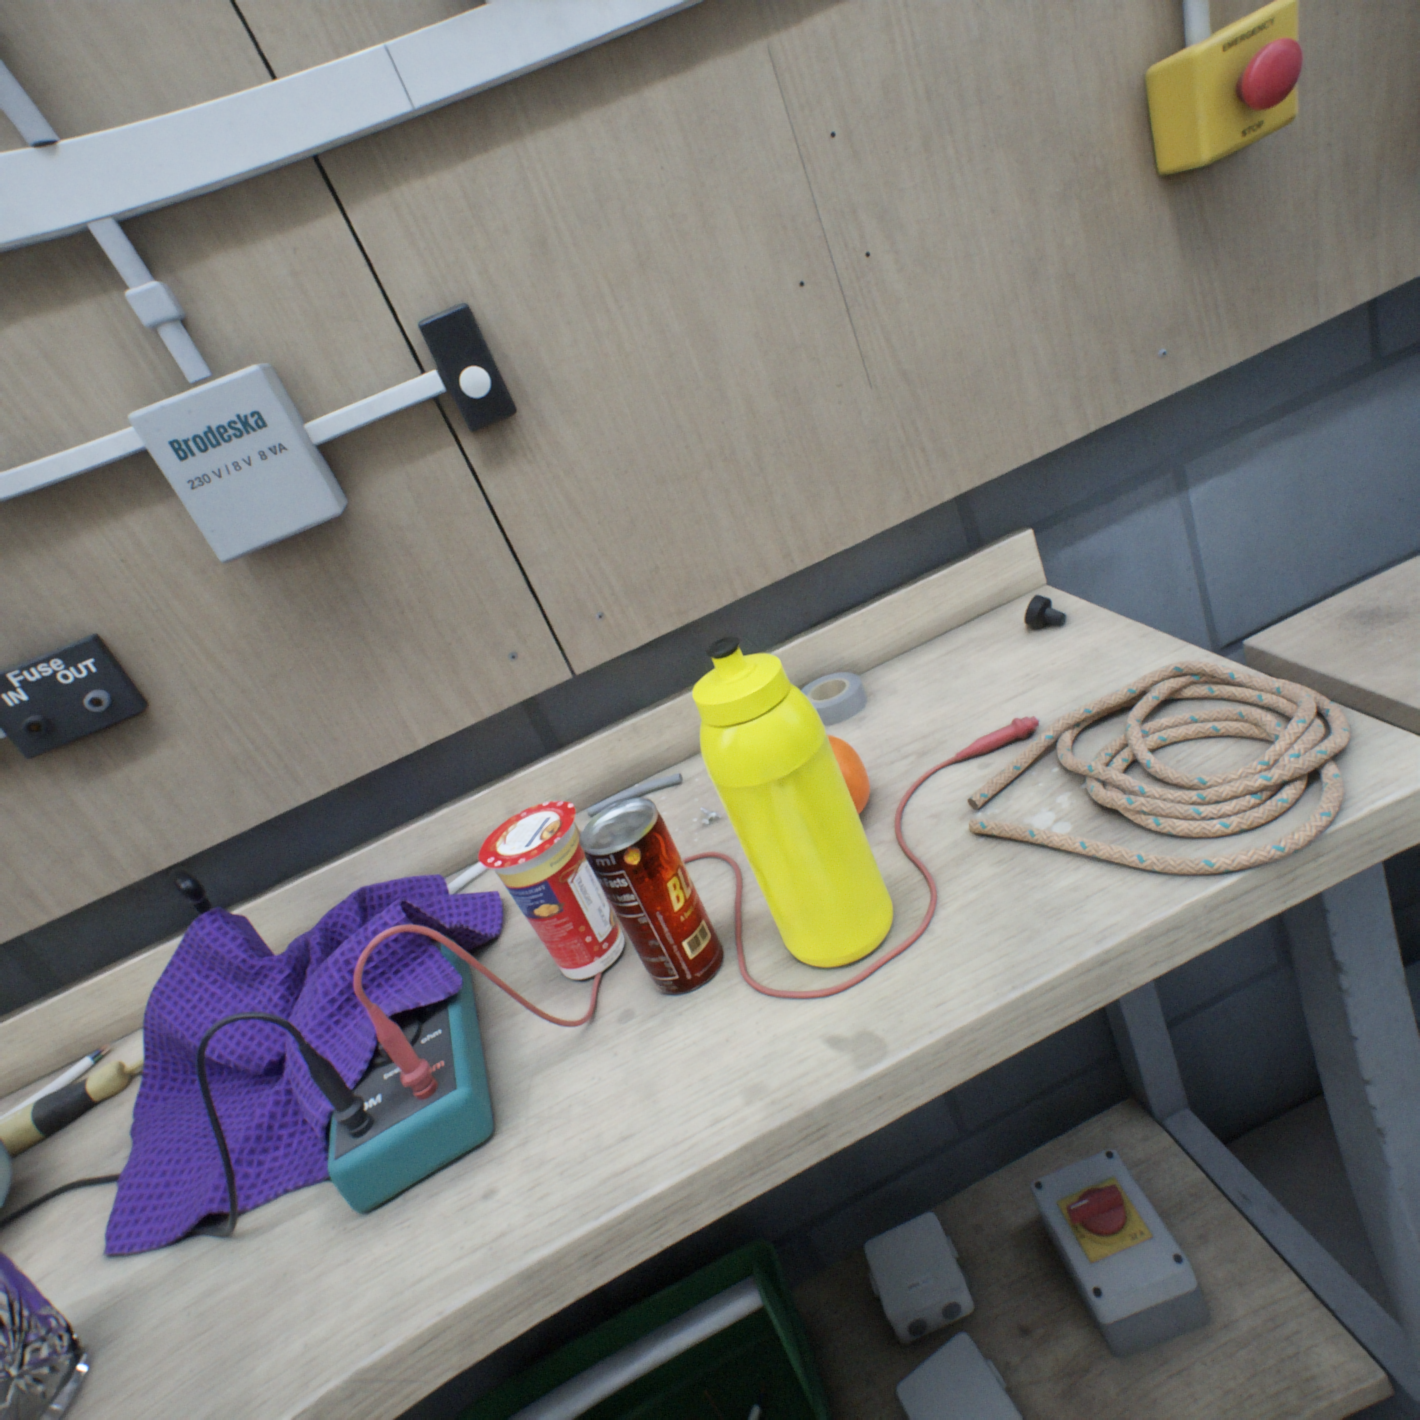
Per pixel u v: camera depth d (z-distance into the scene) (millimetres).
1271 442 1021
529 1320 529
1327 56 868
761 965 647
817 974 621
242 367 722
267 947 764
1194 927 571
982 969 575
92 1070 847
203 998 730
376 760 835
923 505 896
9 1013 857
